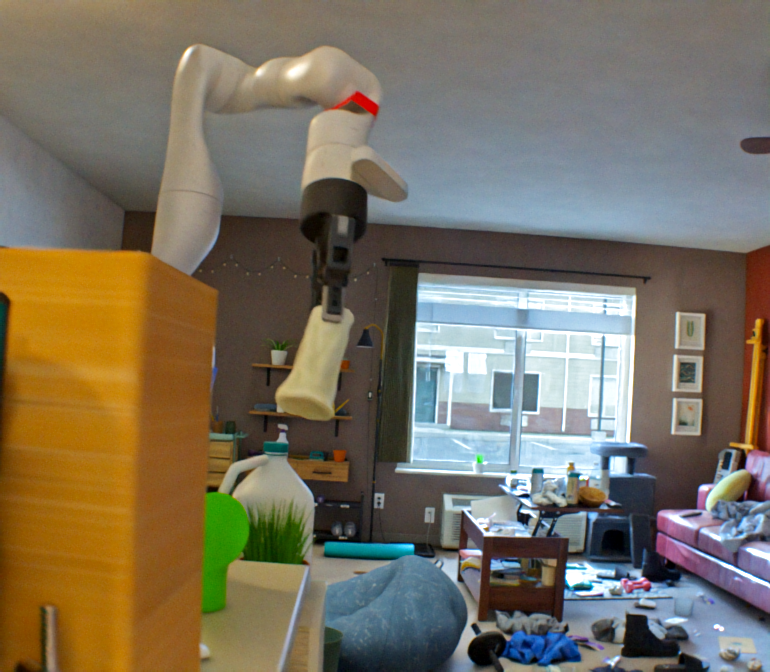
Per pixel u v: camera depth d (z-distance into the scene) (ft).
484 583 14.797
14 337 1.509
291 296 22.389
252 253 22.415
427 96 12.391
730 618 15.117
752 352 22.201
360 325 22.409
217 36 10.425
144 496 1.569
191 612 1.965
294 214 21.929
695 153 14.095
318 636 4.276
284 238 22.466
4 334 1.381
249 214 22.213
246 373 22.238
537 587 14.876
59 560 1.484
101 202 20.232
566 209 19.364
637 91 11.444
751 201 17.039
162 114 13.794
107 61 11.340
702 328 22.585
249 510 4.851
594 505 14.985
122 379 1.498
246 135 14.906
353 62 3.446
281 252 22.443
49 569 1.483
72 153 16.463
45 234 16.617
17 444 1.497
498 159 15.584
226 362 22.235
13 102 13.165
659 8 8.789
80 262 1.515
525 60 10.709
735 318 22.778
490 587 14.835
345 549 19.896
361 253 22.514
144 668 1.577
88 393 1.502
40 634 1.342
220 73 4.131
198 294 1.917
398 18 9.681
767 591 14.008
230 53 11.006
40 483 1.493
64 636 1.475
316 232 3.234
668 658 12.657
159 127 14.555
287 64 3.664
